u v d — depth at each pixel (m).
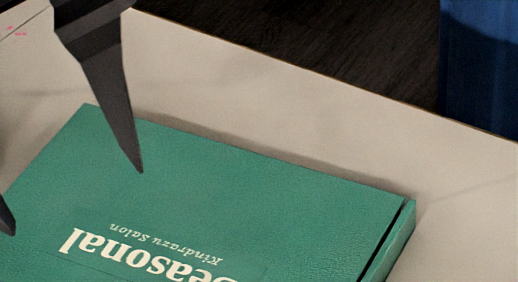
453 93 2.005
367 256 0.830
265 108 0.966
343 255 0.831
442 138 0.941
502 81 1.843
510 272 0.851
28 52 1.015
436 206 0.893
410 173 0.916
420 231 0.877
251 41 2.321
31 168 0.890
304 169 0.886
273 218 0.854
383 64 2.272
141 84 0.987
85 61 0.512
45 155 0.899
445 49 2.059
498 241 0.870
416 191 0.904
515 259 0.859
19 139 0.946
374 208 0.859
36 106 0.971
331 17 2.366
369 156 0.929
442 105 2.126
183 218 0.856
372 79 2.244
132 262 0.829
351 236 0.842
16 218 0.858
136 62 1.005
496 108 1.868
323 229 0.847
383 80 2.242
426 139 0.940
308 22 2.356
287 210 0.859
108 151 0.901
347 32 2.335
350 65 2.271
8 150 0.938
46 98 0.977
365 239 0.840
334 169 0.920
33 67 1.003
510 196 0.899
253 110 0.965
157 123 0.956
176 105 0.970
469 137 0.941
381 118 0.956
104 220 0.855
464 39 1.906
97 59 0.513
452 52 1.978
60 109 0.968
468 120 1.966
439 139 0.940
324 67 2.268
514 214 0.887
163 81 0.989
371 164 0.923
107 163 0.893
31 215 0.860
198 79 0.990
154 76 0.993
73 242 0.842
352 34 2.331
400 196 0.867
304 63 2.277
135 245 0.839
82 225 0.852
